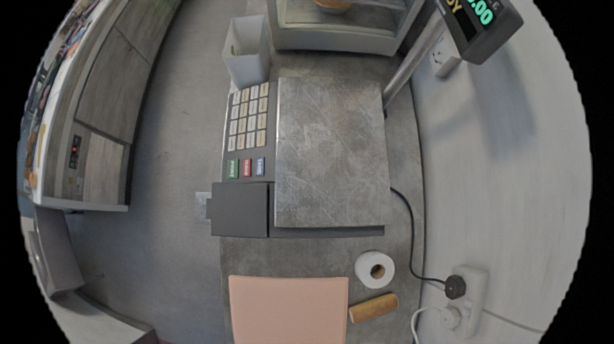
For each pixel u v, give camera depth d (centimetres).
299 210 43.4
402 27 47.9
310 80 47.7
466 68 36.2
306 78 47.8
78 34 57.1
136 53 121.6
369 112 46.7
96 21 65.4
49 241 77.8
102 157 107.7
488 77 29.9
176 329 127.8
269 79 60.9
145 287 132.4
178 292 133.2
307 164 44.8
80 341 51.0
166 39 166.9
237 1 174.1
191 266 136.9
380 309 47.9
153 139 150.6
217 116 153.6
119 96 113.9
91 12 68.6
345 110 46.7
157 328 126.7
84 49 67.9
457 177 43.6
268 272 52.9
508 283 23.7
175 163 147.9
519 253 22.9
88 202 90.2
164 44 165.8
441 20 22.1
